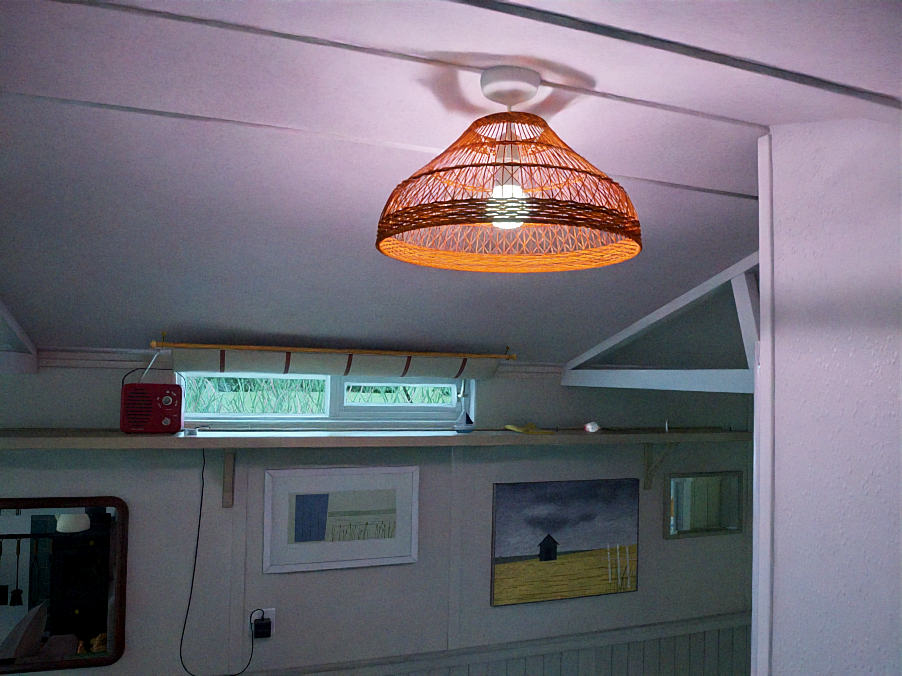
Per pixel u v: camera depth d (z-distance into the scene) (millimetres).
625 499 2584
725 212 1399
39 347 1927
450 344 2186
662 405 2694
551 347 2298
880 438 909
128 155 1081
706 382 1780
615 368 2603
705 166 1238
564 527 2490
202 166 1128
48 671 1923
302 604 2182
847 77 739
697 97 969
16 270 1448
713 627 2714
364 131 1069
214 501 2107
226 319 1829
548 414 2519
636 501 2601
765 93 835
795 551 1037
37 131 988
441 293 1756
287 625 2163
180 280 1563
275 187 1209
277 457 2179
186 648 2056
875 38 588
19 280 1498
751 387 1626
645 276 1739
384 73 928
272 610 2141
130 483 2027
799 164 1062
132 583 2014
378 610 2266
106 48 841
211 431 2059
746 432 2558
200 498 2093
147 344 1981
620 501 2576
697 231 1502
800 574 1025
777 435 1084
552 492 2480
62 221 1264
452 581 2353
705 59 716
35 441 1755
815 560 1000
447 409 2458
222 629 2095
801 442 1037
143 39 832
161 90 940
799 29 594
